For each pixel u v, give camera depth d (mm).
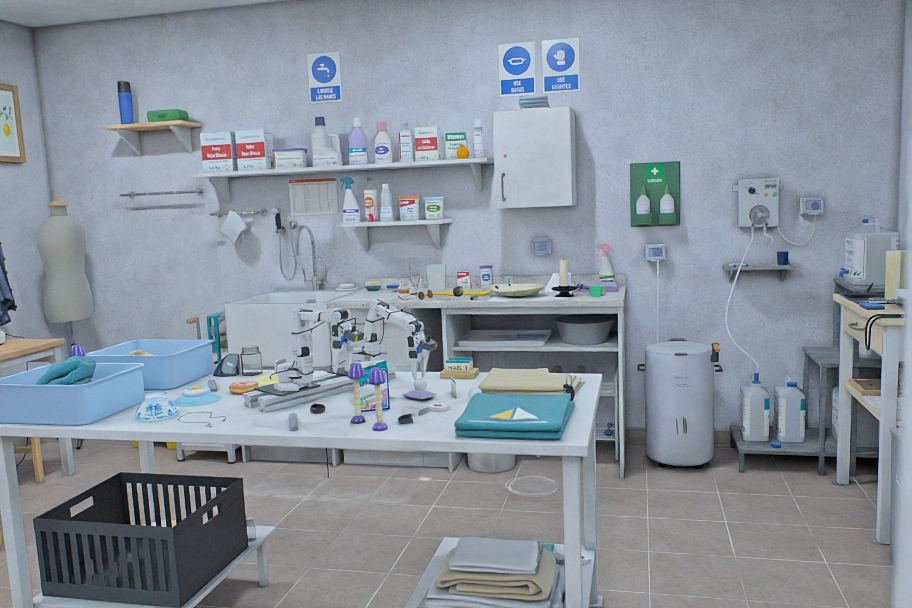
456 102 4258
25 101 4729
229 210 4664
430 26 4230
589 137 4124
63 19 4607
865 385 3363
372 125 4385
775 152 3927
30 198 4760
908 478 660
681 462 3801
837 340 3945
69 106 4809
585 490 2563
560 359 4334
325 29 4367
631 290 4190
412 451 3986
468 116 4254
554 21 4079
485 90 4213
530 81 4149
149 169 4746
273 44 4449
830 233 3923
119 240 4866
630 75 4031
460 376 2569
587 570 2447
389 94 4337
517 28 4127
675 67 3976
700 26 3921
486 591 2106
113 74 4708
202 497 3744
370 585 2810
